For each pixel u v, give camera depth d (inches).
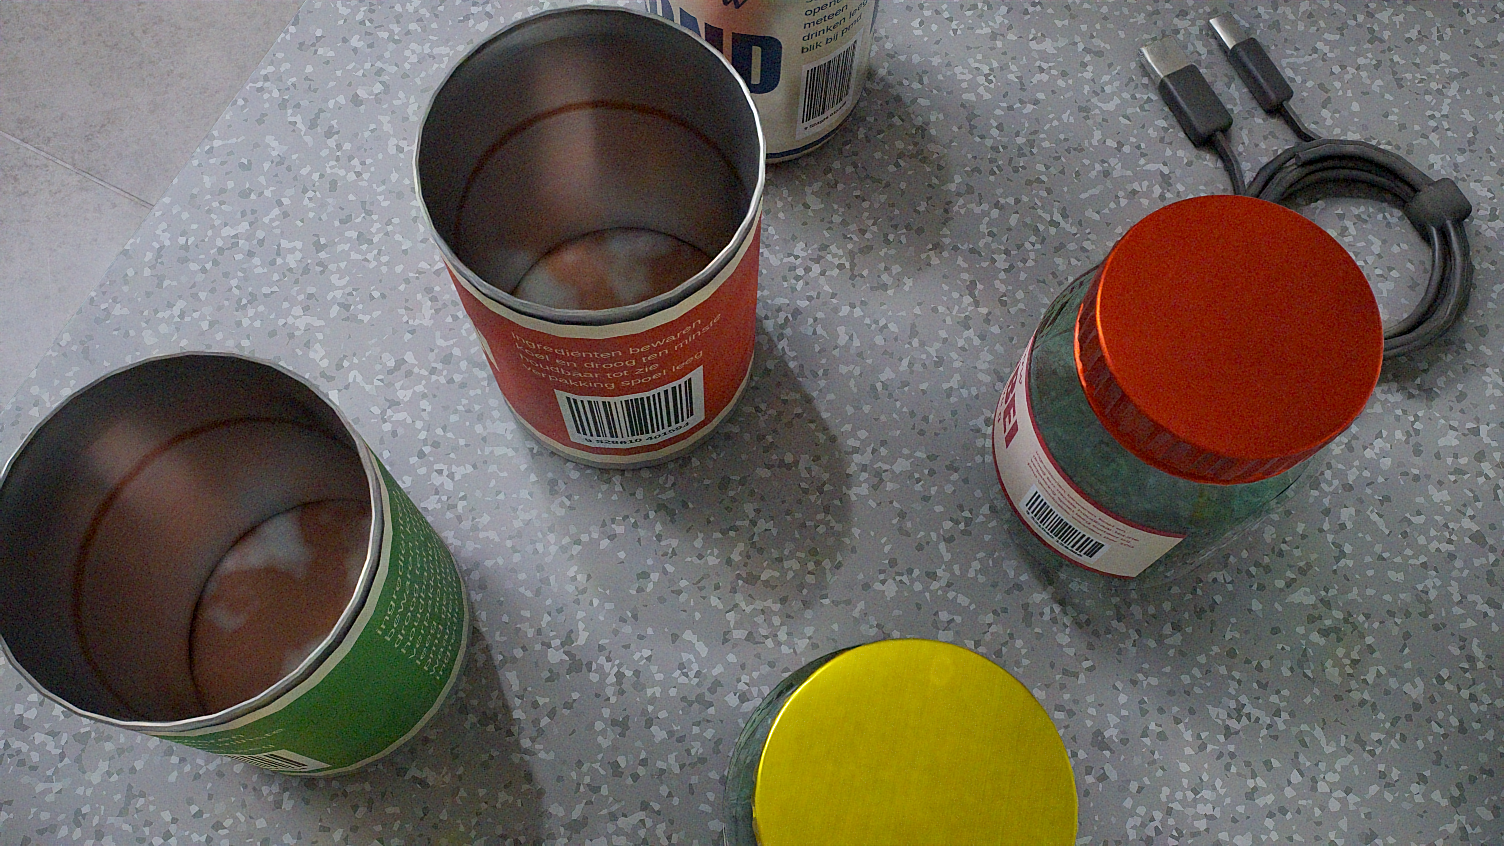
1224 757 14.52
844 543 15.22
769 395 15.78
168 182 56.48
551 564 15.09
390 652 11.94
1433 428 15.77
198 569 14.54
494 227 14.51
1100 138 16.94
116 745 14.39
